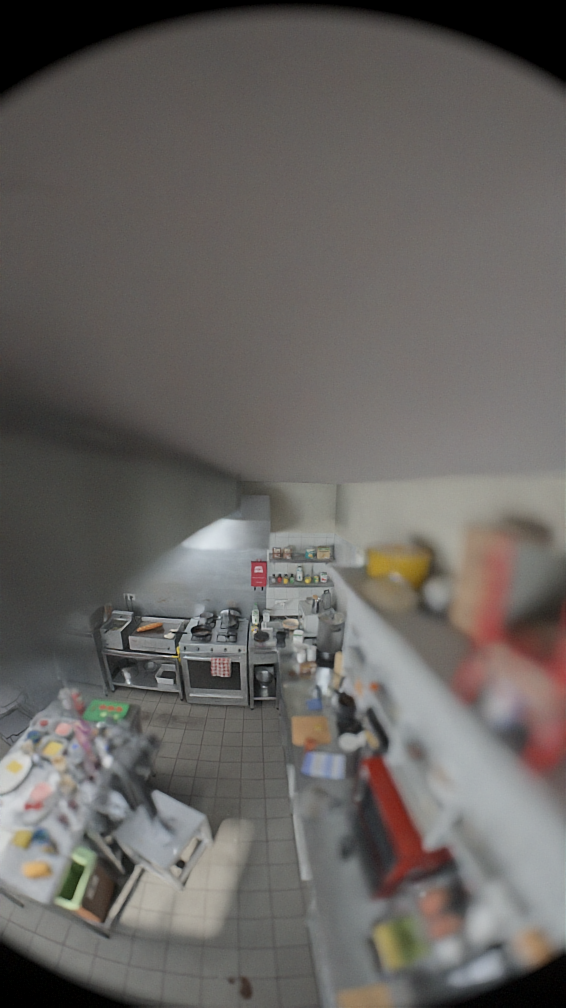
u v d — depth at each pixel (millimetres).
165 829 1076
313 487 3425
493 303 93
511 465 601
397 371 188
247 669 2972
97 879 673
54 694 166
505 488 920
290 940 610
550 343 107
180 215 60
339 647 2595
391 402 262
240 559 3417
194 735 2435
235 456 796
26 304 84
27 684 147
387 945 307
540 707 334
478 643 528
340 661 2359
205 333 144
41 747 1093
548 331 98
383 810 824
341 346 159
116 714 1609
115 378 198
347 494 3000
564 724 277
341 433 432
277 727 2671
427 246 71
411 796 838
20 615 154
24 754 988
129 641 2828
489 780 484
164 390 239
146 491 419
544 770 293
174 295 106
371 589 1219
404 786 896
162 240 71
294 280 100
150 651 2816
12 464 149
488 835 376
